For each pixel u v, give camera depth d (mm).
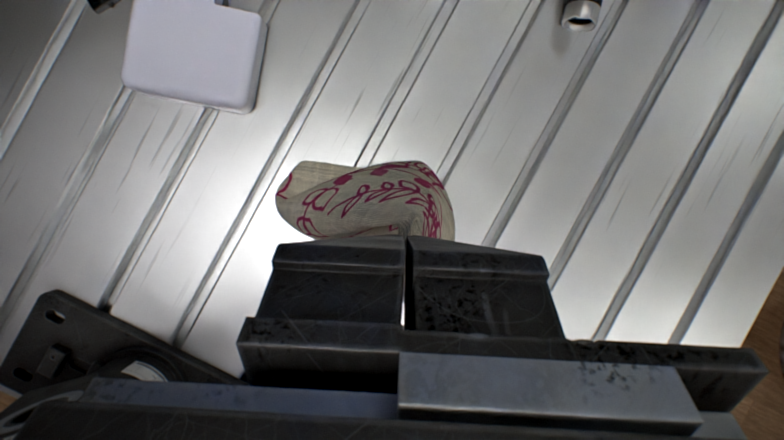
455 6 327
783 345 1265
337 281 79
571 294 340
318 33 320
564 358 63
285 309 73
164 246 317
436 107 328
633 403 57
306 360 65
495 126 331
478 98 342
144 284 317
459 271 79
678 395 58
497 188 333
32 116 308
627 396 58
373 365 65
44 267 312
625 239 342
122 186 314
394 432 54
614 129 338
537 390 59
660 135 341
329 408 62
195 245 319
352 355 64
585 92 335
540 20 331
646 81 338
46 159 310
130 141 313
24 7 305
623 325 344
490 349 64
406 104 326
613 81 337
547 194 336
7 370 303
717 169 345
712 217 346
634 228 342
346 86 322
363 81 323
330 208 234
